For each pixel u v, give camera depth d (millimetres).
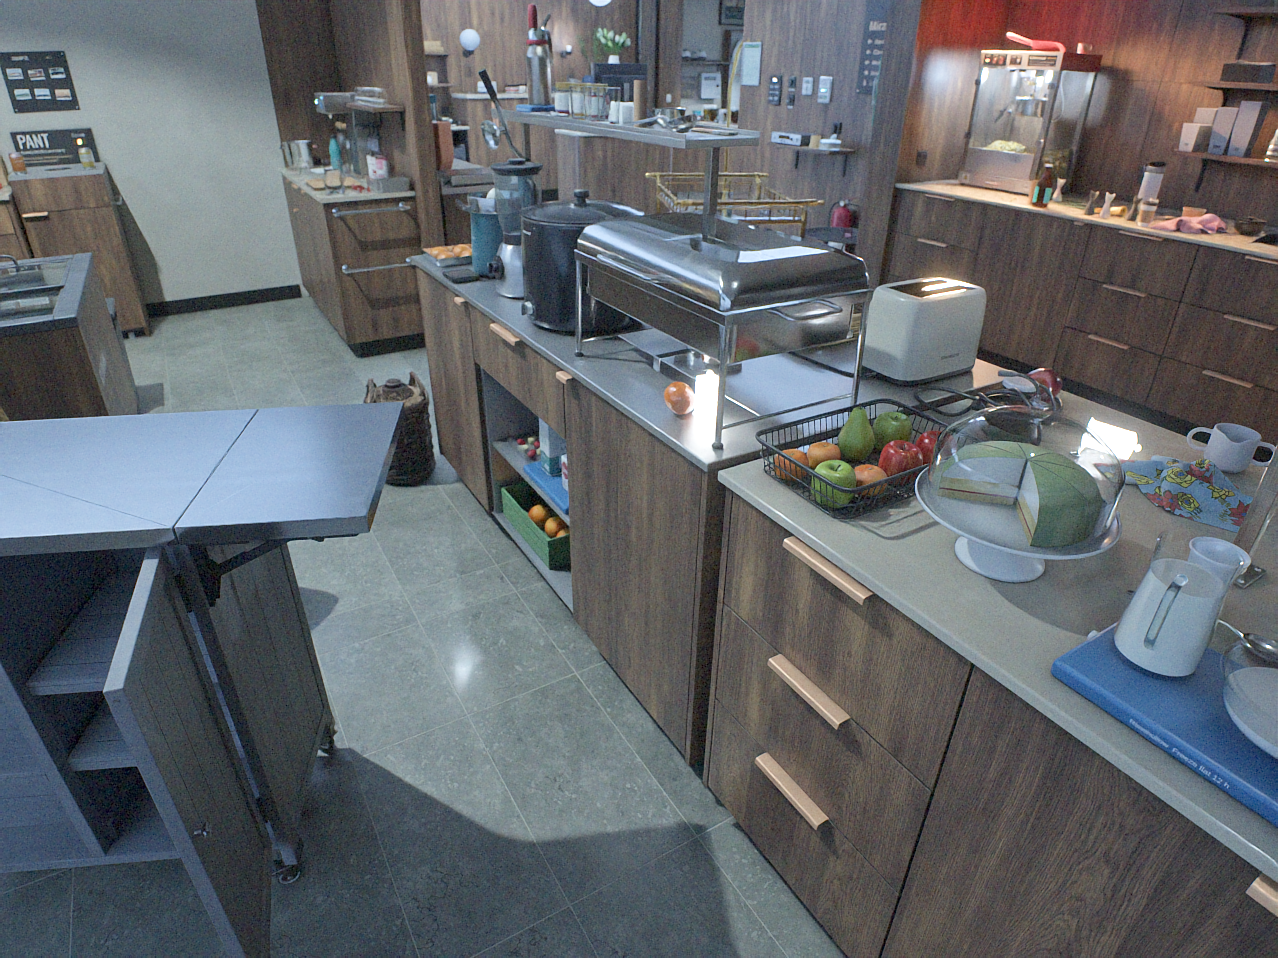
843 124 5650
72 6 4148
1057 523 938
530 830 1695
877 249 4704
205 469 1262
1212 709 794
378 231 4096
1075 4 4039
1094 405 1589
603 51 9214
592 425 1740
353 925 1494
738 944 1474
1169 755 771
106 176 4421
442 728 1953
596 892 1567
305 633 1695
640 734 1946
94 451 1315
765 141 6417
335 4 4658
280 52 4772
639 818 1726
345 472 1259
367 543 2696
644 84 1975
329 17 4827
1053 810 878
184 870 1586
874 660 1093
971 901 1034
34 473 1242
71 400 2293
